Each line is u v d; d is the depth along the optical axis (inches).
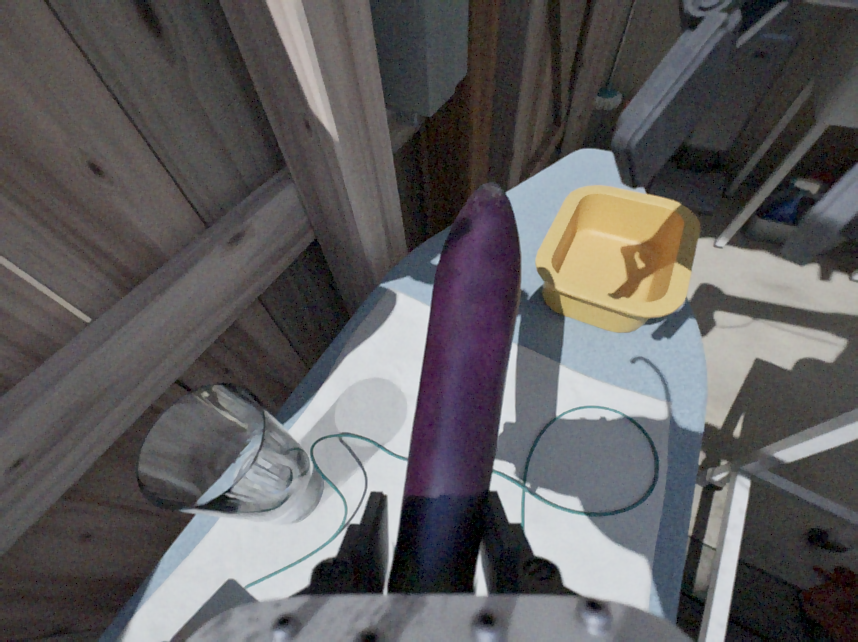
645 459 12.47
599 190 17.12
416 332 16.25
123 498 16.51
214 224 15.34
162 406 16.54
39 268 11.08
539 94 51.31
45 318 11.65
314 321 24.31
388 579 5.39
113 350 12.40
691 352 14.62
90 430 12.70
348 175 14.52
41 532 13.93
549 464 12.65
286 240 17.49
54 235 11.10
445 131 24.21
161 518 18.90
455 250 7.47
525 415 13.70
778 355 51.01
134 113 11.73
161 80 12.05
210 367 18.12
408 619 2.71
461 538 5.08
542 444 13.05
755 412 46.87
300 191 16.67
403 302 17.27
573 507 11.84
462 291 6.95
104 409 12.85
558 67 51.11
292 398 14.94
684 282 13.69
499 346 6.60
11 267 20.99
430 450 5.67
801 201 62.97
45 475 11.96
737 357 51.35
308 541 11.92
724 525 33.90
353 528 5.31
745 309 55.67
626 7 61.60
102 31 10.40
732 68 55.82
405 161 26.98
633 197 16.64
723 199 69.90
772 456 32.26
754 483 42.33
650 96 4.25
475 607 2.82
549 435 13.21
